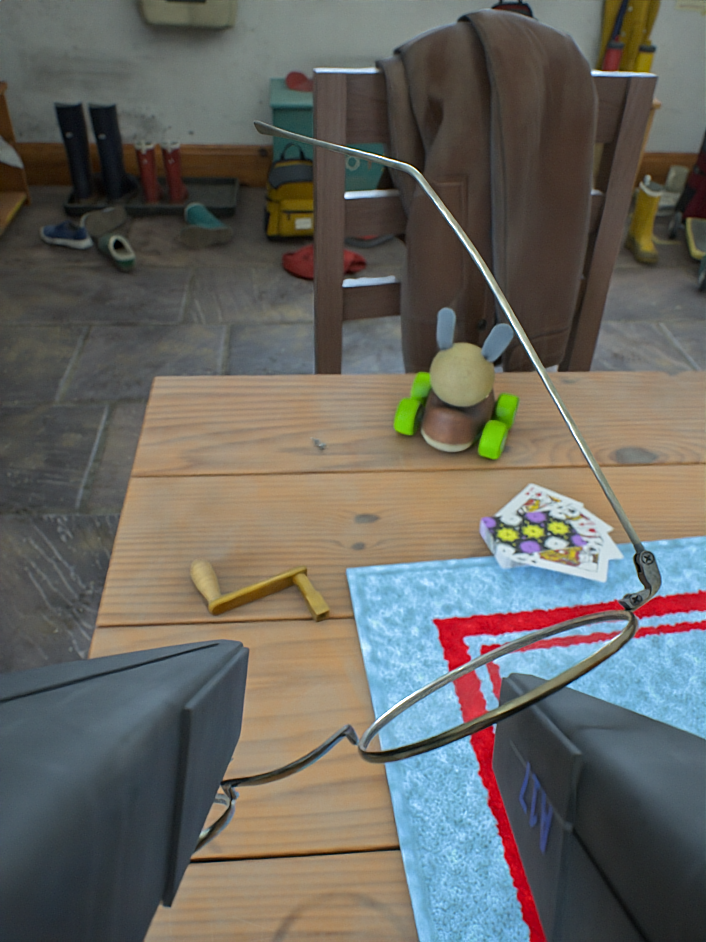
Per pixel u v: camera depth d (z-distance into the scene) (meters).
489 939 0.318
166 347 2.134
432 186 0.798
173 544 0.502
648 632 0.453
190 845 0.088
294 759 0.385
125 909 0.065
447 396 0.562
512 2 2.726
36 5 2.720
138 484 0.549
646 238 2.739
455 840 0.351
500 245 0.830
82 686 0.080
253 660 0.432
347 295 0.926
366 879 0.340
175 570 0.484
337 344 0.959
